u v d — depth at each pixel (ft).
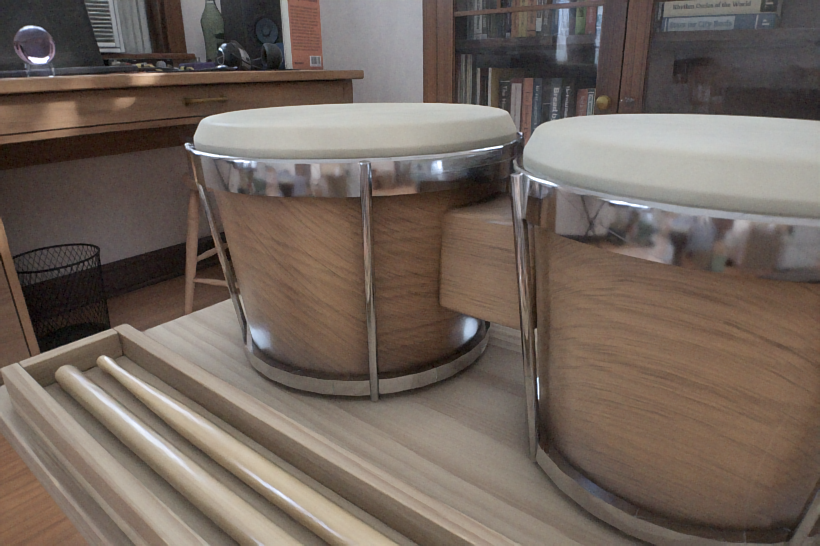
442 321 1.038
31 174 5.264
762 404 0.568
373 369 0.984
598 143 0.583
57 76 3.530
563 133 0.652
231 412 0.892
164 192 6.449
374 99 6.807
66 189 5.560
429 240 0.937
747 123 0.756
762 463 0.603
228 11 6.075
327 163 0.807
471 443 0.911
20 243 5.314
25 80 3.373
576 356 0.703
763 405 0.568
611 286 0.616
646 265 0.573
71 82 3.596
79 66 4.559
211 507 0.686
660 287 0.570
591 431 0.719
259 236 0.945
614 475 0.710
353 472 0.718
